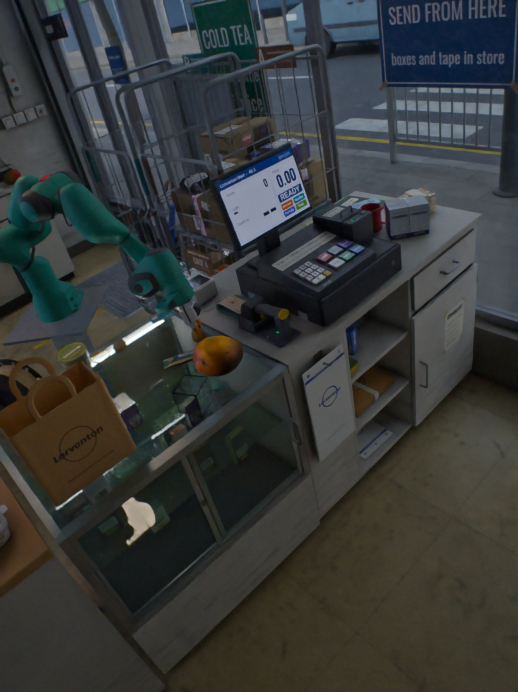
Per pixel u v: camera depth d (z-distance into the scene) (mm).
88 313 1962
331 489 1997
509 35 1706
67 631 1306
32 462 1168
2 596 1133
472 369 2582
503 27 1706
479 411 2398
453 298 2098
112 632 1425
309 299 1599
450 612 1717
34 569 1154
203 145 2491
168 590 1542
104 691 1492
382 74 2155
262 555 1795
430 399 2285
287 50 2273
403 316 1961
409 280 1853
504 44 1735
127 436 1330
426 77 2018
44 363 1232
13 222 1685
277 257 1707
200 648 1796
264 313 1603
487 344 2424
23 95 4121
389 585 1840
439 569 1846
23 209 1513
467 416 2390
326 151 2603
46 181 1539
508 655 1570
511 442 2219
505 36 1717
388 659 1642
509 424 2299
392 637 1694
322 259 1661
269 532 1772
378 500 2136
